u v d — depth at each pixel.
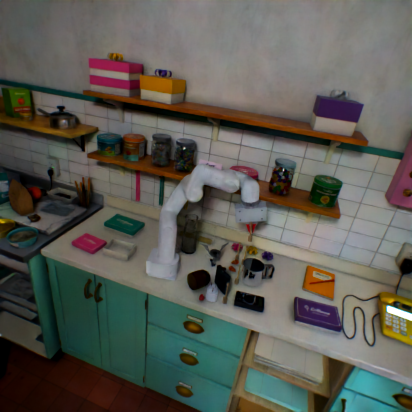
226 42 1.274
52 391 1.657
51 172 1.845
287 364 1.264
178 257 1.352
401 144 1.216
